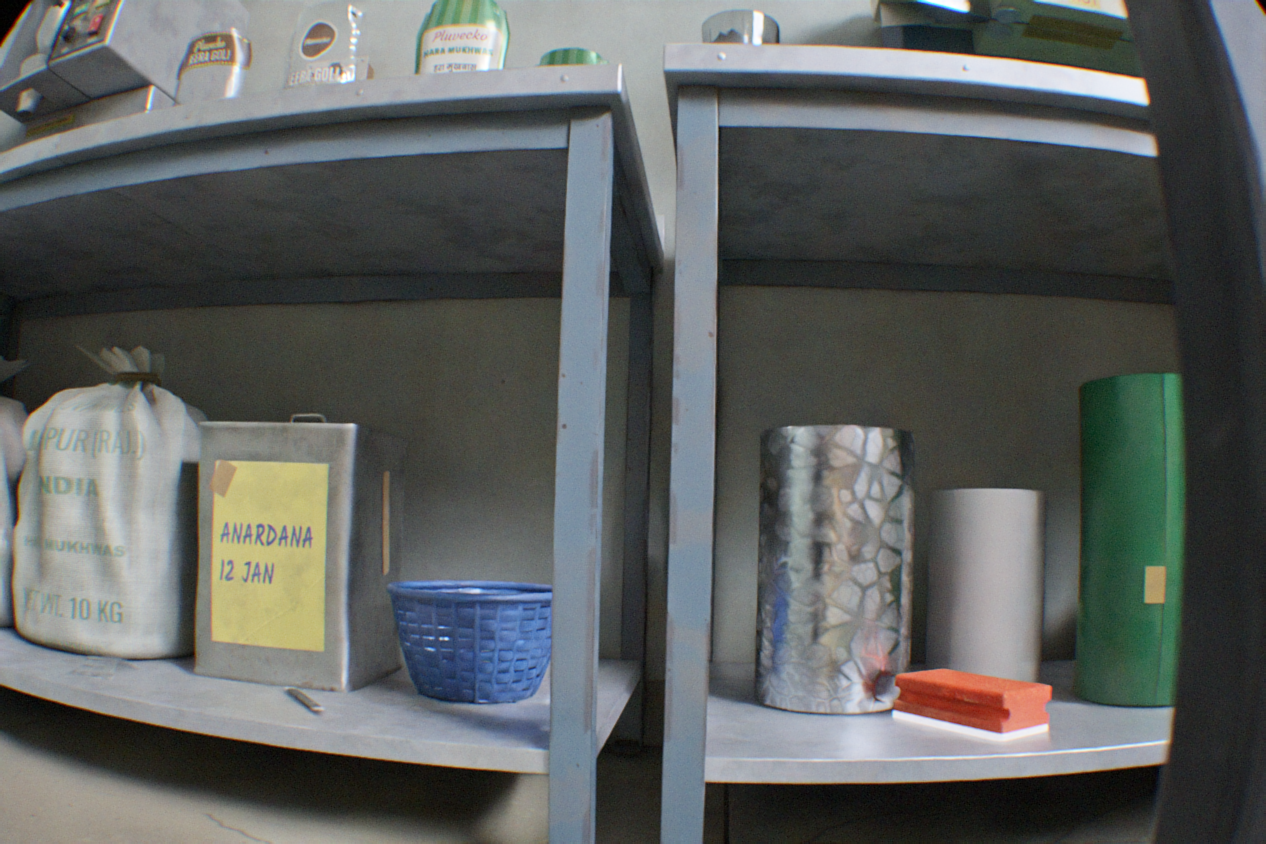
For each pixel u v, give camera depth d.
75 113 1.165
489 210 1.083
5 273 1.248
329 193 1.012
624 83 0.790
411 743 0.762
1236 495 0.121
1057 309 1.314
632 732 1.292
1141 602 0.873
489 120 0.803
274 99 0.794
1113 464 0.914
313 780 1.021
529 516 1.352
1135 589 0.879
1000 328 1.319
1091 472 0.947
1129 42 1.067
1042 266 1.279
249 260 1.280
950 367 1.320
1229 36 0.116
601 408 0.781
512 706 0.933
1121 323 1.304
